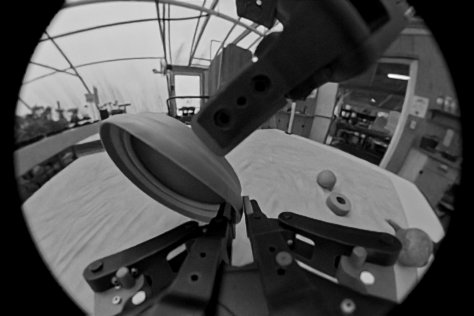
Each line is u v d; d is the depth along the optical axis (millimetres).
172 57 2205
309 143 628
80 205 97
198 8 573
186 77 2856
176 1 443
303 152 479
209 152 66
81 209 92
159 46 1393
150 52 1411
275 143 582
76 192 115
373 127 1750
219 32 1662
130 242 93
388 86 2505
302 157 426
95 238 68
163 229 132
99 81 1191
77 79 781
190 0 810
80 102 1120
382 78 2466
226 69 1046
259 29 1612
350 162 386
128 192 182
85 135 546
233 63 1023
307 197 217
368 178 259
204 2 863
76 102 1037
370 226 110
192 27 1393
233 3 981
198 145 62
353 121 2230
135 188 199
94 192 143
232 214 66
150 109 2543
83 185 143
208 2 912
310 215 171
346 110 3584
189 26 1350
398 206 116
